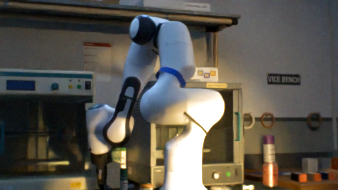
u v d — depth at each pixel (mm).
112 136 1679
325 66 3038
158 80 1433
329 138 3014
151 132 2001
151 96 1374
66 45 2484
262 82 2873
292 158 2853
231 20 2494
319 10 3048
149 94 1380
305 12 3010
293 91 2944
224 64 2792
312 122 2978
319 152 2921
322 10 3056
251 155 2759
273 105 2889
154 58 1700
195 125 1385
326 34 3056
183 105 1377
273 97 2893
